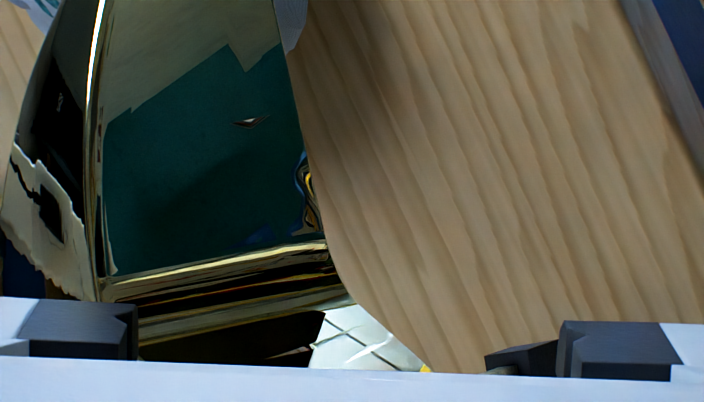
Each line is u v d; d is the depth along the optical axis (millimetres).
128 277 195
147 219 197
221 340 190
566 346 178
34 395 122
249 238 200
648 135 513
